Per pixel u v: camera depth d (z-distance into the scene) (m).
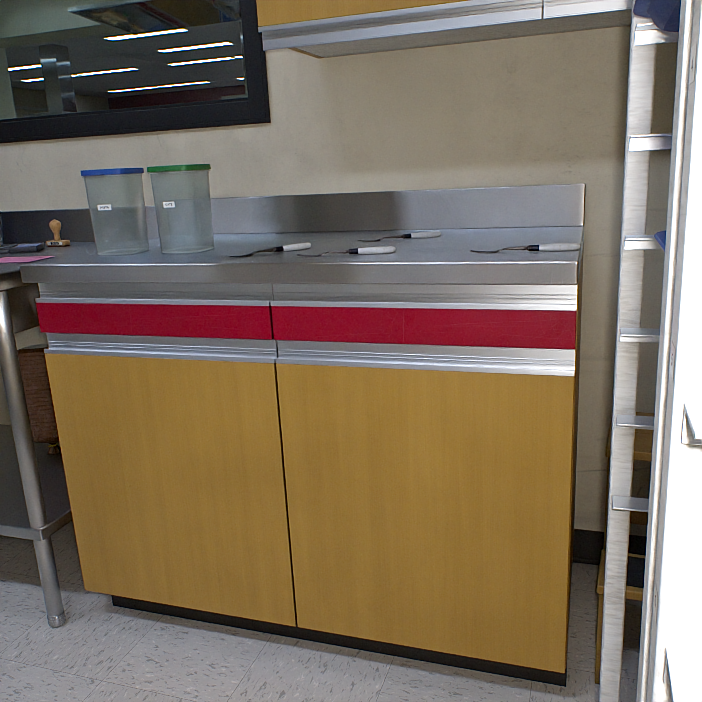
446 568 1.390
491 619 1.388
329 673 1.553
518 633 1.377
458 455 1.319
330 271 1.280
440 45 1.689
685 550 0.271
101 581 1.704
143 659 1.629
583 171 1.666
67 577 1.983
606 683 0.924
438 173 1.775
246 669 1.579
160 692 1.522
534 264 1.162
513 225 1.722
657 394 0.319
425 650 1.565
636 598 1.390
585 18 1.447
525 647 1.380
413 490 1.368
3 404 2.457
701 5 0.226
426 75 1.722
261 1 1.453
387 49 1.707
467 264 1.197
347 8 1.402
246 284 1.386
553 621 1.346
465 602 1.397
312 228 1.891
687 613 0.278
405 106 1.757
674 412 0.260
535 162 1.695
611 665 0.915
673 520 0.270
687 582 0.274
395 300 1.296
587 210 1.686
